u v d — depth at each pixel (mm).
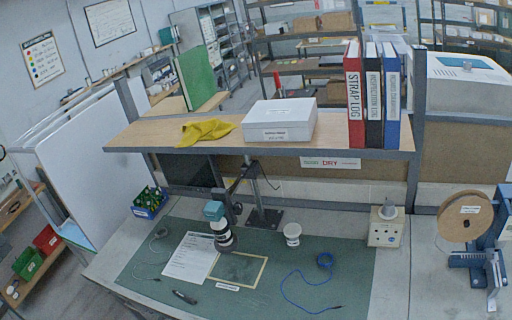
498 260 765
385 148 858
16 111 2303
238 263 1185
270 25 3095
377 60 713
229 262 1198
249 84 6094
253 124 1018
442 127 999
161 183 1772
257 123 1010
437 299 814
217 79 5507
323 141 969
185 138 1182
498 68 1047
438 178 1131
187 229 1420
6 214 1950
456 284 831
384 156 860
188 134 1185
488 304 699
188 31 4567
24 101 2386
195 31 4529
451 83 1006
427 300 827
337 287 987
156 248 1343
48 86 2667
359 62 737
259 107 1115
